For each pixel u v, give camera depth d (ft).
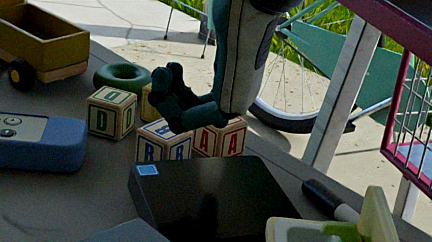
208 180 2.256
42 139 2.381
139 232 1.669
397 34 2.899
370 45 3.949
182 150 2.461
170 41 10.101
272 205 2.176
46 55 2.781
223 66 1.948
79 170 2.439
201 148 2.587
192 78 9.142
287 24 7.651
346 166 7.681
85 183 2.376
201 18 10.186
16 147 2.356
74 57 2.885
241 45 1.898
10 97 2.828
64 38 2.813
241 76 1.946
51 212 2.222
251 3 1.855
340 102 4.053
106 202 2.298
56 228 2.157
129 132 2.695
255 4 1.855
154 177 2.238
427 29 2.783
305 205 2.405
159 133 2.432
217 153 2.538
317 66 7.477
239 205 2.157
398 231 2.335
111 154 2.548
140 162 2.303
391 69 6.899
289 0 1.844
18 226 2.146
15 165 2.384
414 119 6.801
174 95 2.138
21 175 2.376
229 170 2.320
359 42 3.917
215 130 2.514
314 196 2.390
